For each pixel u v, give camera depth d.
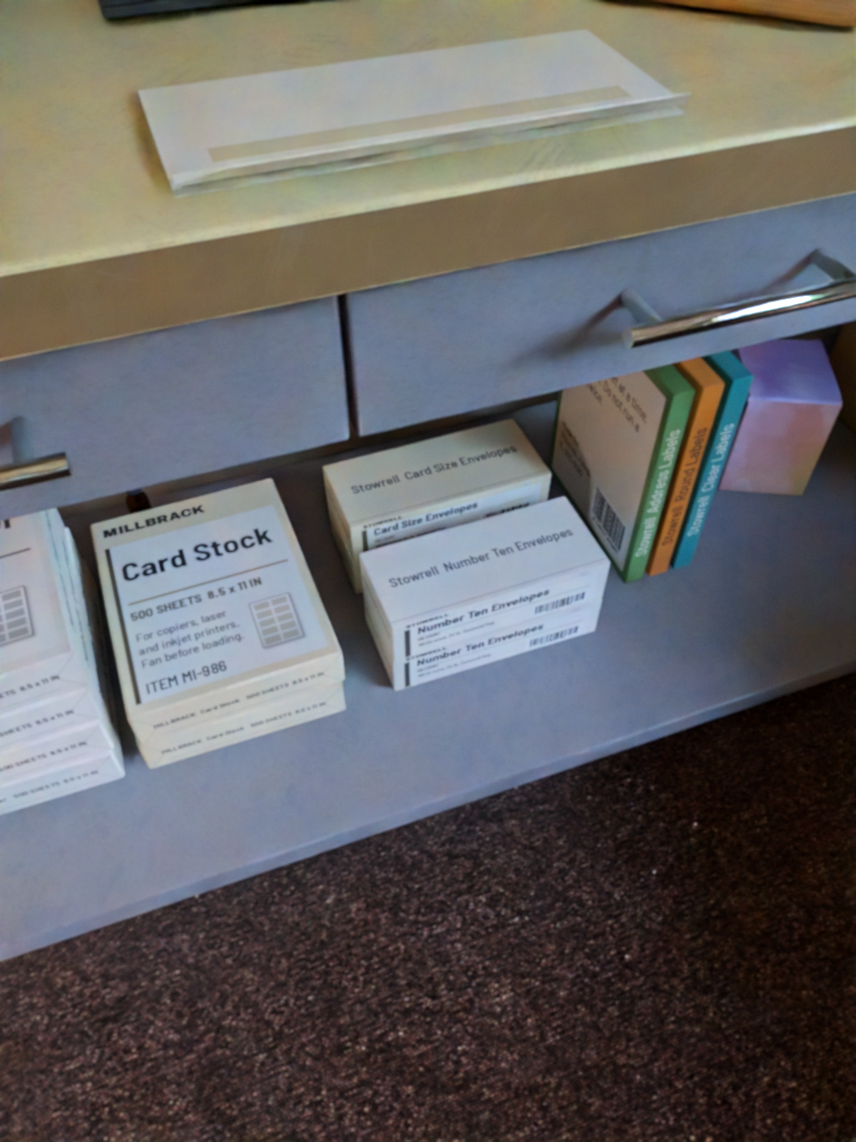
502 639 0.984
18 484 0.402
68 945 1.001
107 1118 0.890
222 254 0.355
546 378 0.528
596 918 1.019
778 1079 0.911
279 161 0.342
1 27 0.497
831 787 1.126
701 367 0.898
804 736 1.174
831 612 1.058
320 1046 0.933
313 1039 0.937
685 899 1.033
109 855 0.863
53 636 0.780
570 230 0.403
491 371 0.509
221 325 0.428
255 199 0.364
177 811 0.893
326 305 0.440
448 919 1.019
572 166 0.384
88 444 0.451
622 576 1.088
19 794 0.875
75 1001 0.962
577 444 1.112
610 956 0.991
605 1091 0.904
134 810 0.894
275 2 0.523
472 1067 0.919
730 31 0.489
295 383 0.468
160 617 0.925
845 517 1.161
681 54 0.467
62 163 0.386
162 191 0.369
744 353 1.142
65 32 0.492
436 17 0.505
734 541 1.134
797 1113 0.891
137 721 0.851
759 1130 0.882
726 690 0.986
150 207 0.360
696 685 0.990
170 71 0.454
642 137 0.401
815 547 1.127
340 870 1.057
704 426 0.919
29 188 0.371
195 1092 0.905
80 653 0.804
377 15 0.508
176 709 0.860
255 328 0.436
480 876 1.052
